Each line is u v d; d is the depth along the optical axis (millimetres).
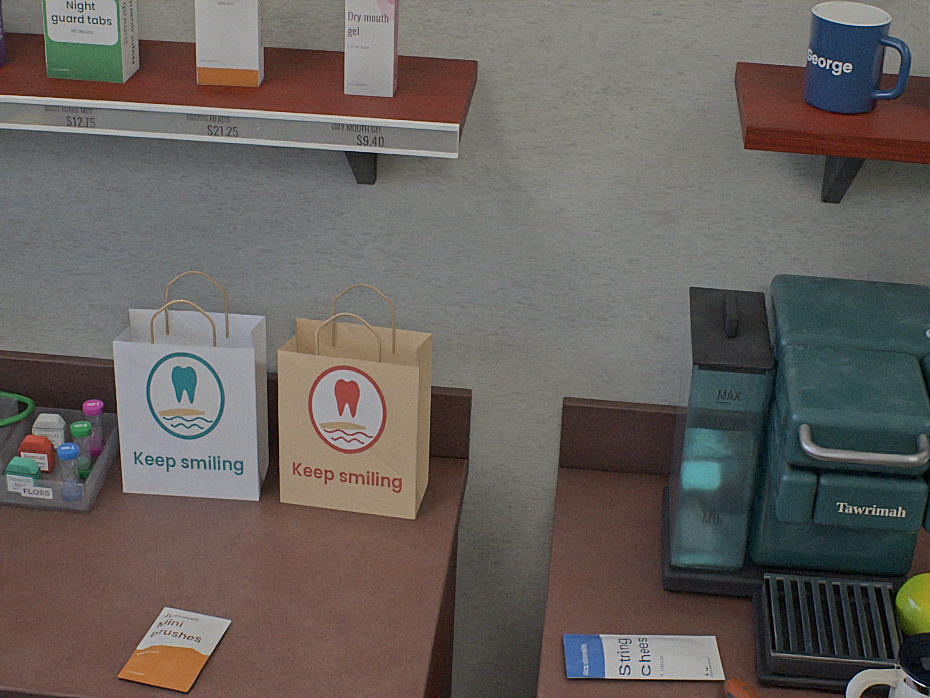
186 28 1832
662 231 1889
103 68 1706
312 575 1813
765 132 1612
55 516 1891
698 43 1783
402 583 1807
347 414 1862
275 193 1915
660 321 1942
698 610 1783
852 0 1744
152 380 1866
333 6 1804
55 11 1685
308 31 1820
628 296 1931
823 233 1871
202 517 1902
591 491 1982
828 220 1863
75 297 2004
